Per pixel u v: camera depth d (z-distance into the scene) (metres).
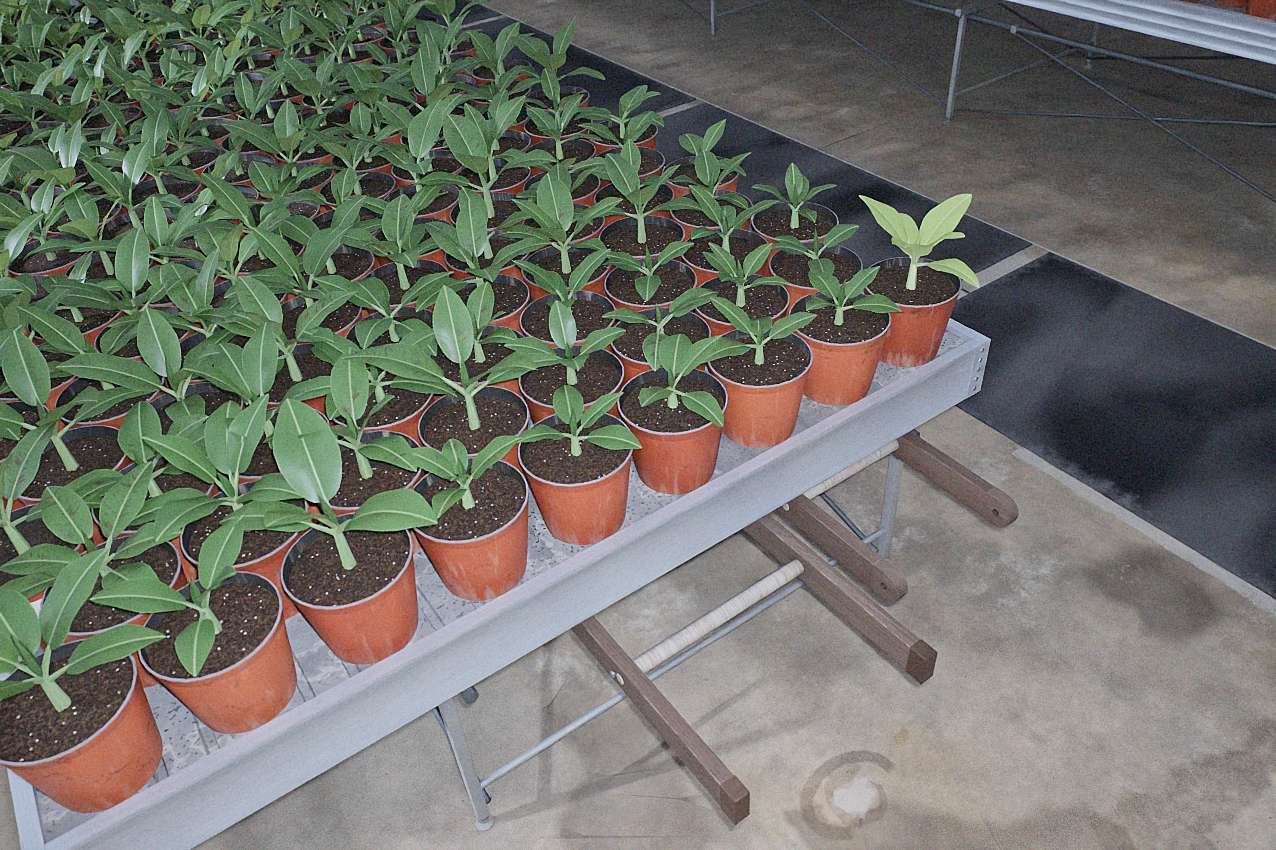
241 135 2.350
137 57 3.232
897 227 1.829
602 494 1.504
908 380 1.836
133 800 1.245
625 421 1.595
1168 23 3.543
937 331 1.853
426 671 1.431
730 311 1.672
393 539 1.422
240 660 1.265
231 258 1.910
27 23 3.370
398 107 2.408
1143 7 3.593
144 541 1.310
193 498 1.358
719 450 1.749
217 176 2.305
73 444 1.653
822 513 1.818
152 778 1.296
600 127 2.333
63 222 2.346
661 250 2.051
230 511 1.491
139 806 1.237
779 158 4.492
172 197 2.207
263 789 1.353
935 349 1.900
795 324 1.671
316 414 1.364
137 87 2.646
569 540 1.581
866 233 3.881
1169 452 2.764
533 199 2.227
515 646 1.526
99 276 2.118
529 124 2.637
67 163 2.291
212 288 1.746
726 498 1.664
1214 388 2.977
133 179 2.228
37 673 1.176
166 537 1.301
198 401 1.585
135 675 1.235
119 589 1.222
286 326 1.907
